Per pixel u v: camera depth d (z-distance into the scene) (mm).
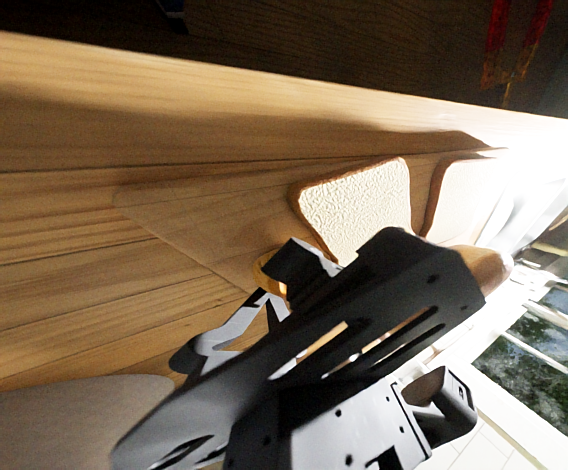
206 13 417
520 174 292
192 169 89
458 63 798
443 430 81
